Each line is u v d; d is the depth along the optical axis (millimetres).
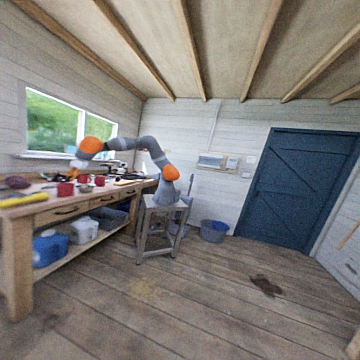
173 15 751
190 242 1604
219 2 661
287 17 690
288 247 1745
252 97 1571
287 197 1670
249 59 1001
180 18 710
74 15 824
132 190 1360
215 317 849
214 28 797
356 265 1193
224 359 670
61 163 1190
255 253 1562
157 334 730
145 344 685
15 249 607
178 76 1333
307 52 881
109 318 771
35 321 715
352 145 1431
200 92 1496
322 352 748
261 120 1593
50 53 934
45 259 821
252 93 1481
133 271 1101
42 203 642
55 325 710
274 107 1540
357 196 1350
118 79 1437
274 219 1746
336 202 1498
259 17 707
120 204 1839
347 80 1095
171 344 698
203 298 958
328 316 952
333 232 1484
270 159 1666
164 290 978
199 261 1314
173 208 1143
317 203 1590
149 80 1477
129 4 722
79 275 1004
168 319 805
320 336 824
